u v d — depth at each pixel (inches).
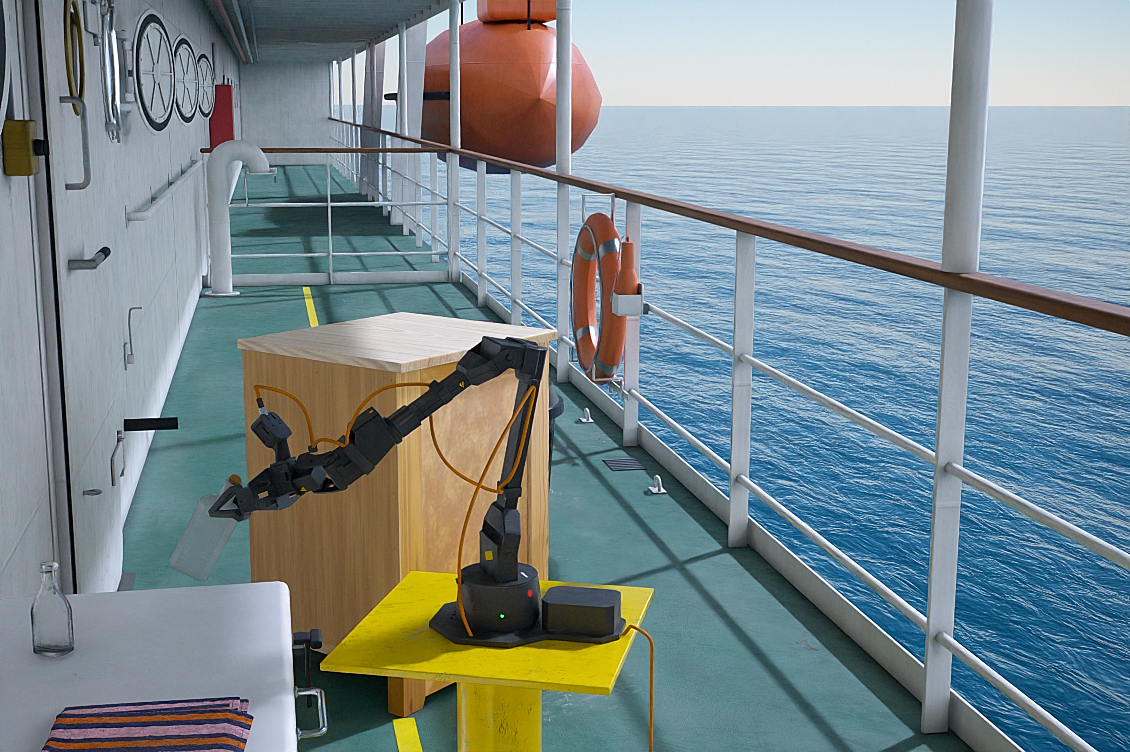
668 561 175.32
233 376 292.24
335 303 398.53
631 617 89.81
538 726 89.08
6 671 80.20
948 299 120.35
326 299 406.52
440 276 446.27
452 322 146.73
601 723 129.58
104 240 162.36
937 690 127.18
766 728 128.71
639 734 127.36
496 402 136.83
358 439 82.42
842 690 137.11
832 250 143.22
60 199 129.13
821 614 157.41
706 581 168.05
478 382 84.18
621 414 246.40
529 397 86.00
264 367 134.21
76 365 135.53
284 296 412.39
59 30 132.82
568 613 86.03
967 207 117.96
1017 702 112.55
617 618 87.12
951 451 123.06
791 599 162.11
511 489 86.38
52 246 127.26
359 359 126.69
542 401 142.25
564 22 272.51
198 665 81.03
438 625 87.34
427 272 445.22
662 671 141.44
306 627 136.27
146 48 207.92
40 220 126.58
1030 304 106.39
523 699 87.52
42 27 123.54
